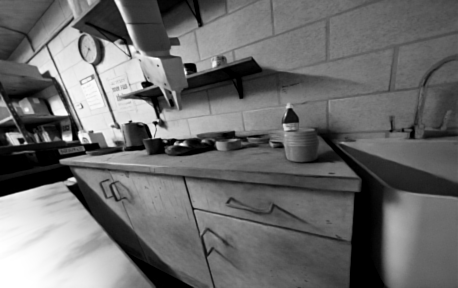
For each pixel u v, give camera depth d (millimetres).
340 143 651
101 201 806
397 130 600
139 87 1228
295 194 322
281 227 372
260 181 321
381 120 661
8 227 165
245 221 409
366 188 354
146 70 377
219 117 1000
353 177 247
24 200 238
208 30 855
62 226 157
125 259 108
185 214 516
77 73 1541
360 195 402
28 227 162
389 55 591
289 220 348
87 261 110
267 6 707
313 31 665
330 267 341
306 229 337
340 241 315
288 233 361
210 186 423
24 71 1617
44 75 1858
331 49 658
